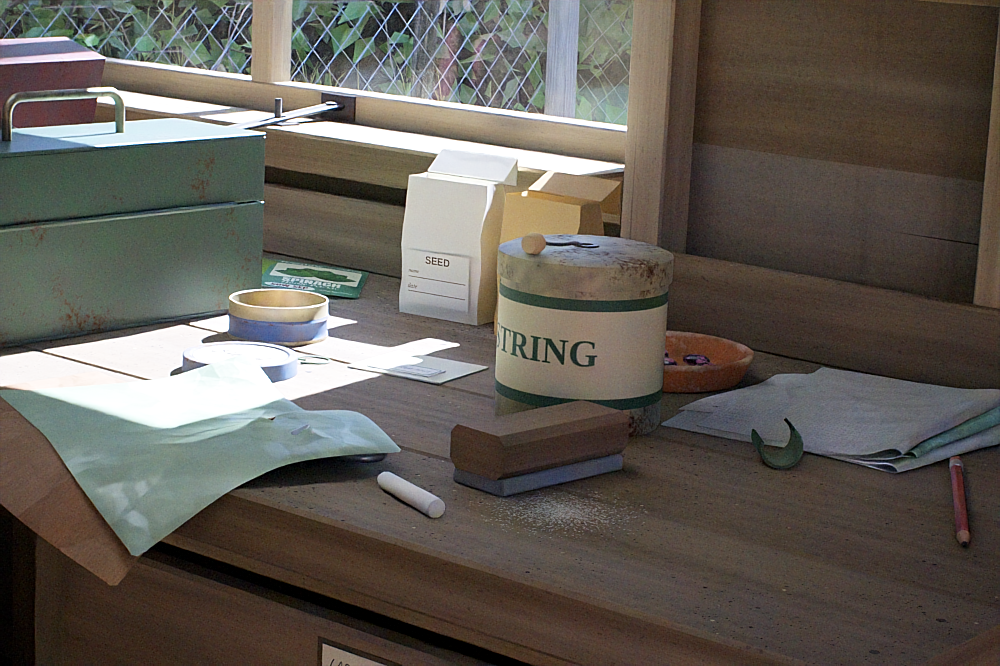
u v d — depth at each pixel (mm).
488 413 1376
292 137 1890
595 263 1301
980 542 1151
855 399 1404
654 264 1316
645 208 1661
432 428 1332
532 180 1727
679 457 1292
